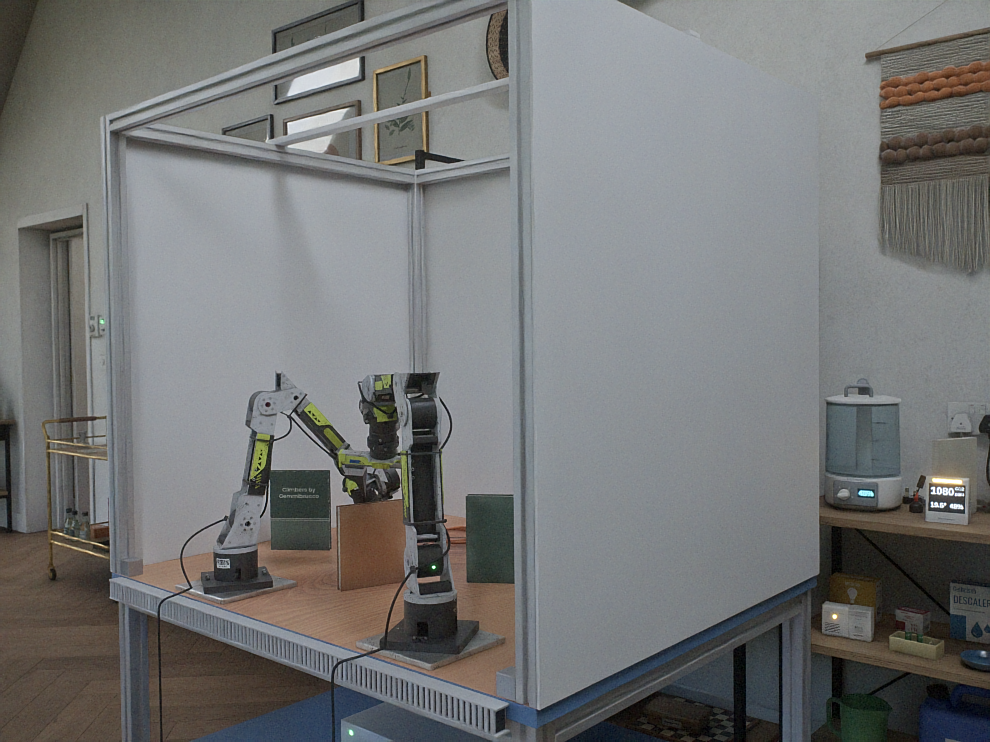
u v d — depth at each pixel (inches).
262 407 79.31
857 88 101.42
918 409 98.27
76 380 249.63
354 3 153.28
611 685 58.29
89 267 217.62
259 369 98.13
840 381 103.57
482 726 53.95
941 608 95.67
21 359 242.42
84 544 189.01
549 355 52.82
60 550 222.60
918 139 96.15
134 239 87.56
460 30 139.22
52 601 177.64
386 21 59.25
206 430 93.47
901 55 97.84
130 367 85.73
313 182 103.20
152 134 87.14
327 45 63.73
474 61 137.58
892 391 99.95
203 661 142.66
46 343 247.46
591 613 56.17
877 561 101.50
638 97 59.54
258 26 172.03
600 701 58.08
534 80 51.57
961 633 90.59
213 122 182.53
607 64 56.89
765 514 74.10
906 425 99.11
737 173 69.92
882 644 89.48
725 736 103.72
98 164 213.44
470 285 109.41
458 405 111.28
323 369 104.50
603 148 56.65
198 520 92.90
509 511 80.09
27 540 234.73
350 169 105.14
